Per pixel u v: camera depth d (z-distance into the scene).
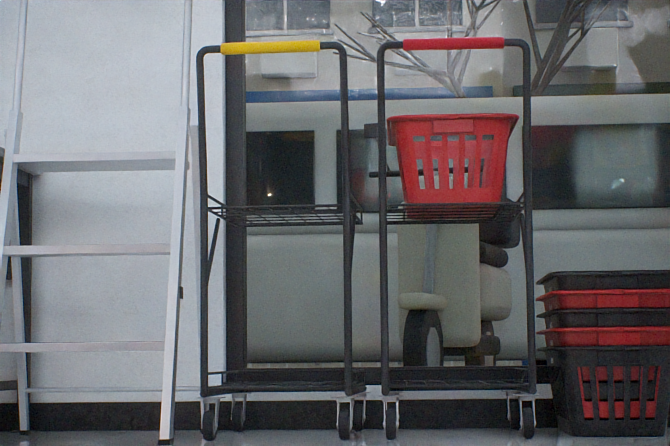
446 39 3.309
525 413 3.266
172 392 3.252
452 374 3.881
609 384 3.331
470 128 3.387
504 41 3.305
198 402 3.859
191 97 3.943
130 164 3.559
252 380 3.917
